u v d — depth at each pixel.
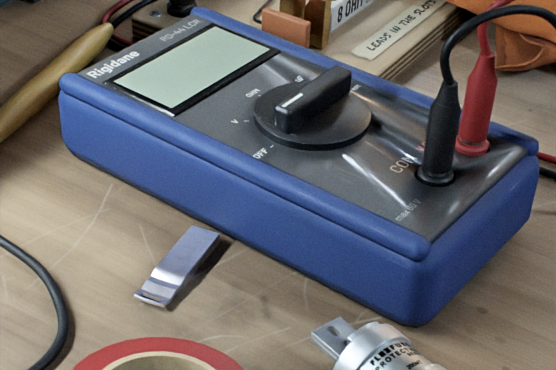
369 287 0.373
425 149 0.380
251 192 0.389
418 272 0.358
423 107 0.425
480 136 0.397
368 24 0.537
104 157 0.433
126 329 0.373
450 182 0.385
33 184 0.438
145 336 0.370
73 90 0.426
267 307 0.384
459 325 0.382
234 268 0.401
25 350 0.363
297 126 0.399
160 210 0.427
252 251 0.409
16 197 0.430
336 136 0.398
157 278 0.390
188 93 0.424
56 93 0.487
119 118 0.417
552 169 0.462
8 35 0.535
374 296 0.374
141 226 0.419
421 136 0.408
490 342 0.375
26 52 0.523
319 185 0.380
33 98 0.470
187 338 0.370
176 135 0.401
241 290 0.391
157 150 0.411
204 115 0.413
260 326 0.376
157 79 0.431
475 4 0.539
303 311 0.384
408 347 0.334
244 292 0.390
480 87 0.385
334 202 0.369
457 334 0.378
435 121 0.370
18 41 0.531
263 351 0.367
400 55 0.514
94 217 0.422
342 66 0.421
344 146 0.400
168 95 0.422
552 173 0.455
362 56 0.510
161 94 0.422
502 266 0.409
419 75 0.522
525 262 0.411
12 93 0.492
